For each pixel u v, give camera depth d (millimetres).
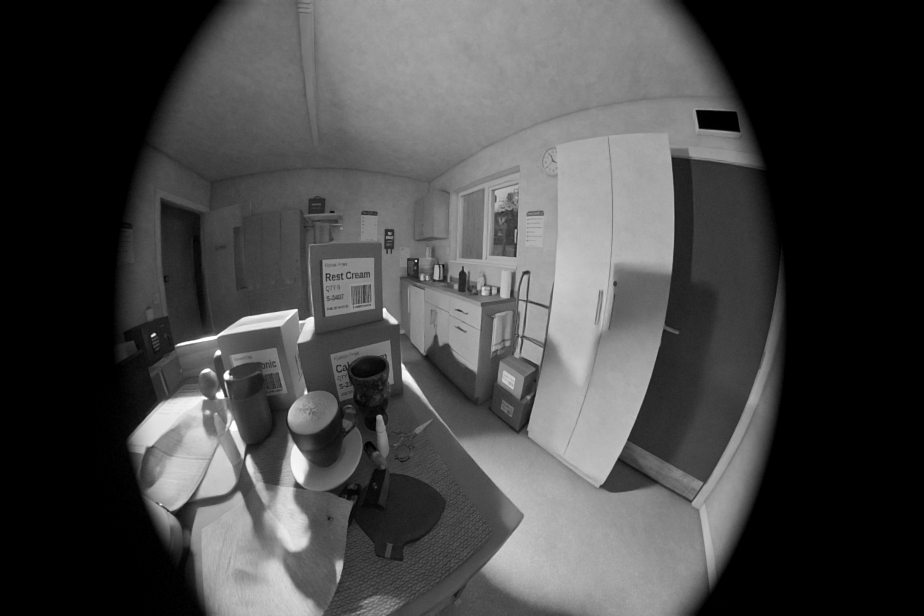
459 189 2485
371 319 388
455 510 196
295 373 323
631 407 625
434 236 2632
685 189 367
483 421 1570
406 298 3020
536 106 1039
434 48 658
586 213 797
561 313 1031
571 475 949
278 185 1582
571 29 327
